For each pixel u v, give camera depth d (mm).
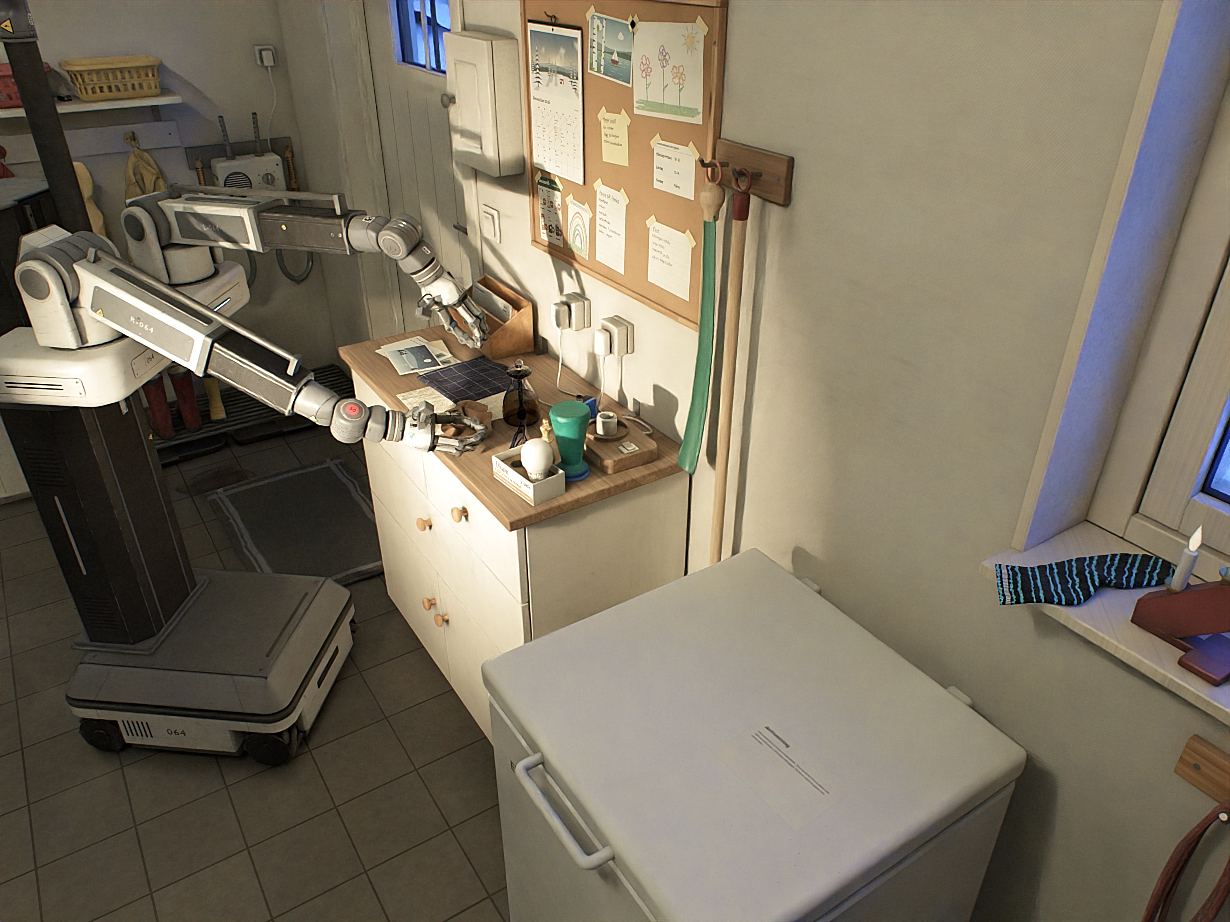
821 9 1230
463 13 2102
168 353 1634
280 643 2198
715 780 1129
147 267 1898
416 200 2985
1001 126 1058
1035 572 1141
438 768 2199
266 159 3392
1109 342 1070
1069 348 1052
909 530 1367
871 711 1229
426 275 1693
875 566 1453
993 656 1297
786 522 1616
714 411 1706
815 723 1211
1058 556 1184
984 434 1202
